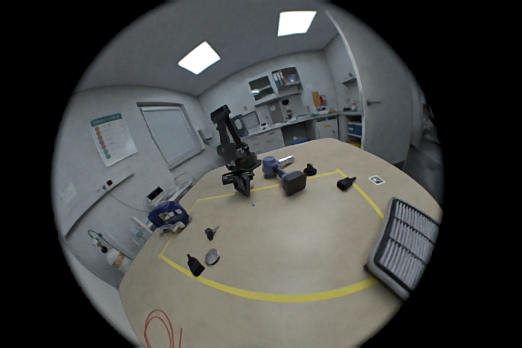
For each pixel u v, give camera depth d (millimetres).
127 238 516
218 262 213
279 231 236
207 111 2247
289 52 1085
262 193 401
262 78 1564
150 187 916
